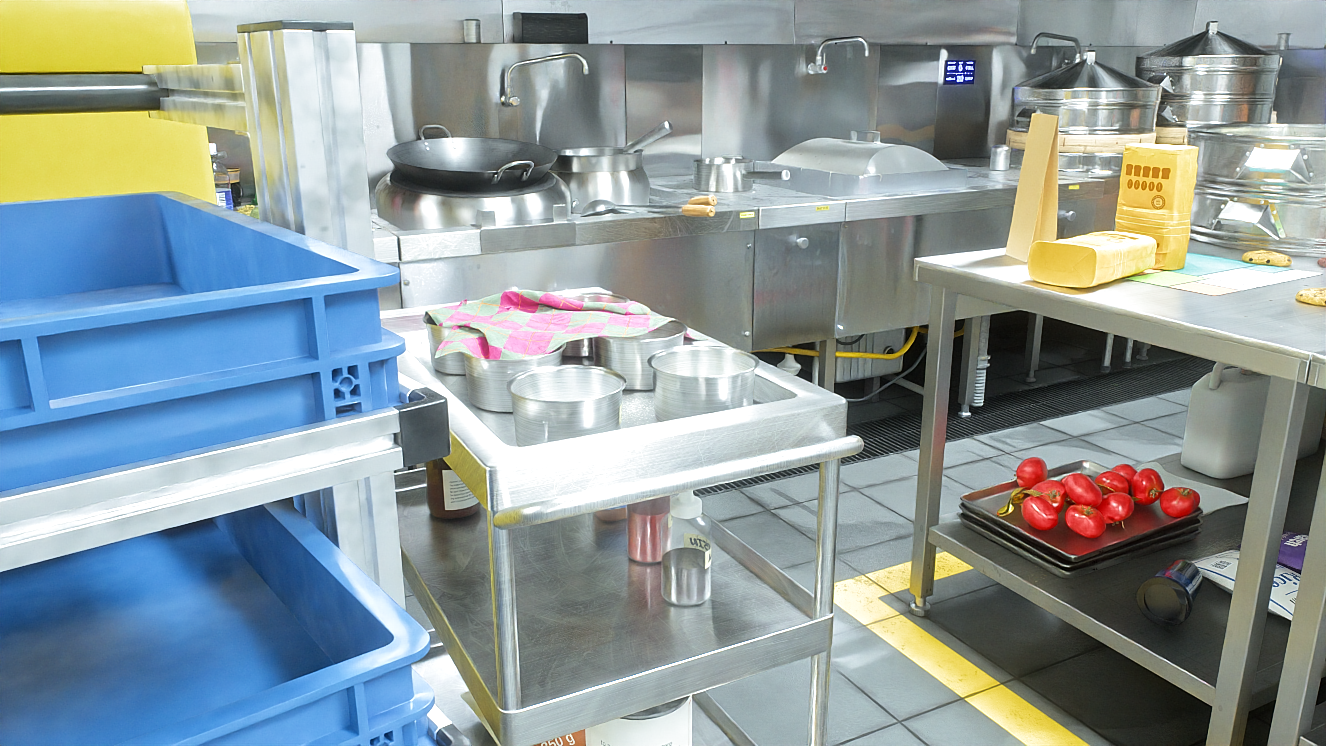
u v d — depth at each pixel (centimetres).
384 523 63.9
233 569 70.0
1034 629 219.2
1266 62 386.8
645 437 107.6
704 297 281.0
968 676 202.5
